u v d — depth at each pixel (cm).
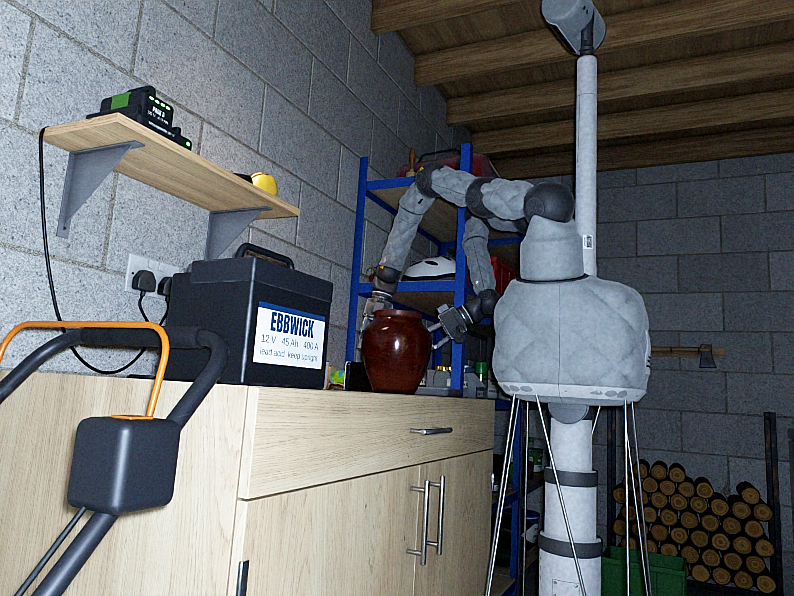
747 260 327.8
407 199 165.2
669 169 354.0
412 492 126.9
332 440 97.7
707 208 341.3
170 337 78.2
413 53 277.9
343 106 217.9
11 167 107.9
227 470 80.2
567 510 134.6
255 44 172.1
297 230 190.1
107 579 85.9
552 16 155.0
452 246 302.0
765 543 277.8
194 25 150.5
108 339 83.4
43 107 113.6
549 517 137.5
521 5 239.5
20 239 109.1
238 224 150.0
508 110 301.7
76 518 55.7
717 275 332.9
